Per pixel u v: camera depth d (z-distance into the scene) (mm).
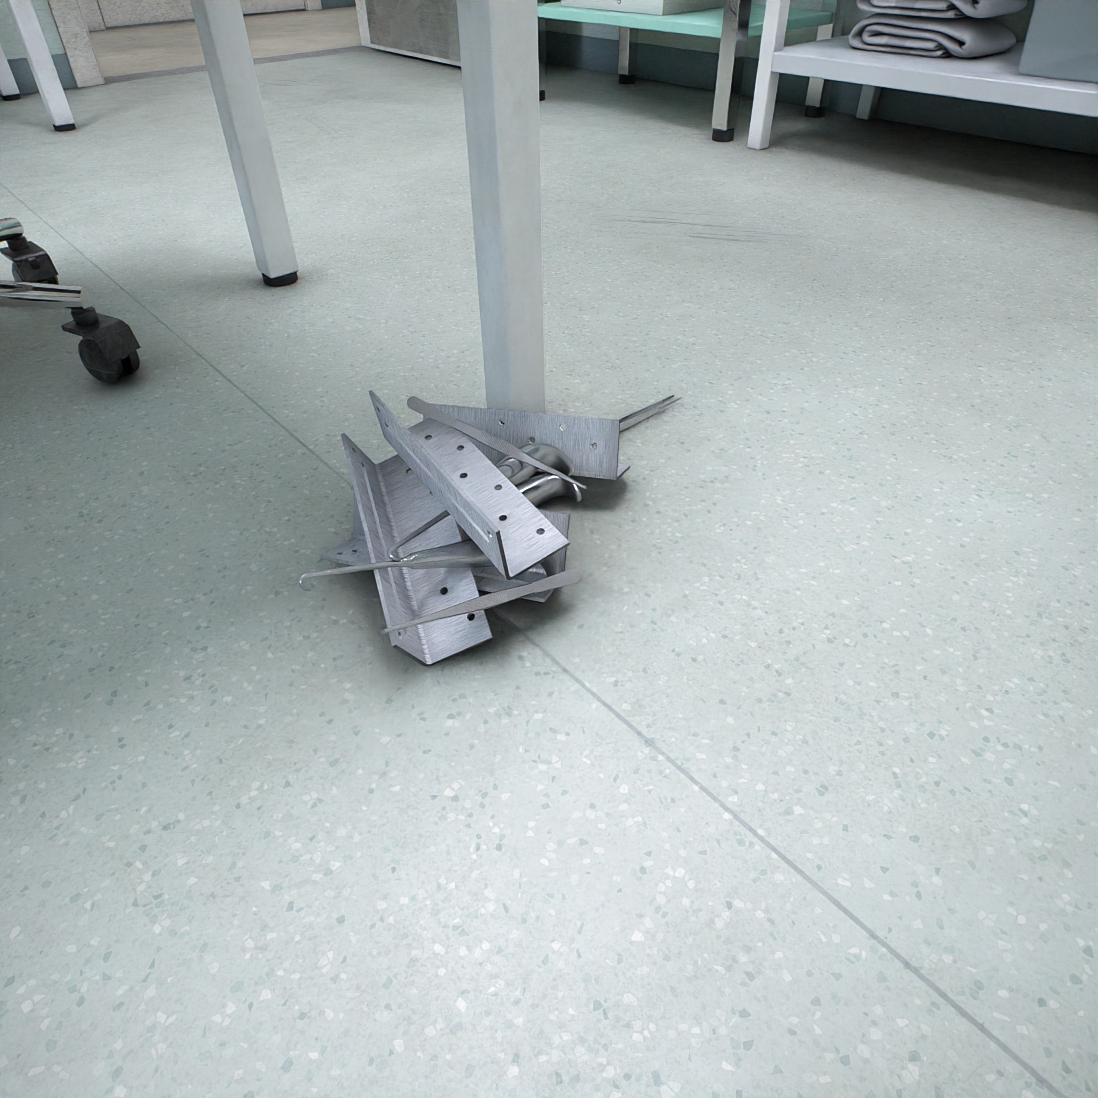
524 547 494
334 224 1192
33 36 1617
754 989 349
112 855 403
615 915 375
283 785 434
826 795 423
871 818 412
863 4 1357
